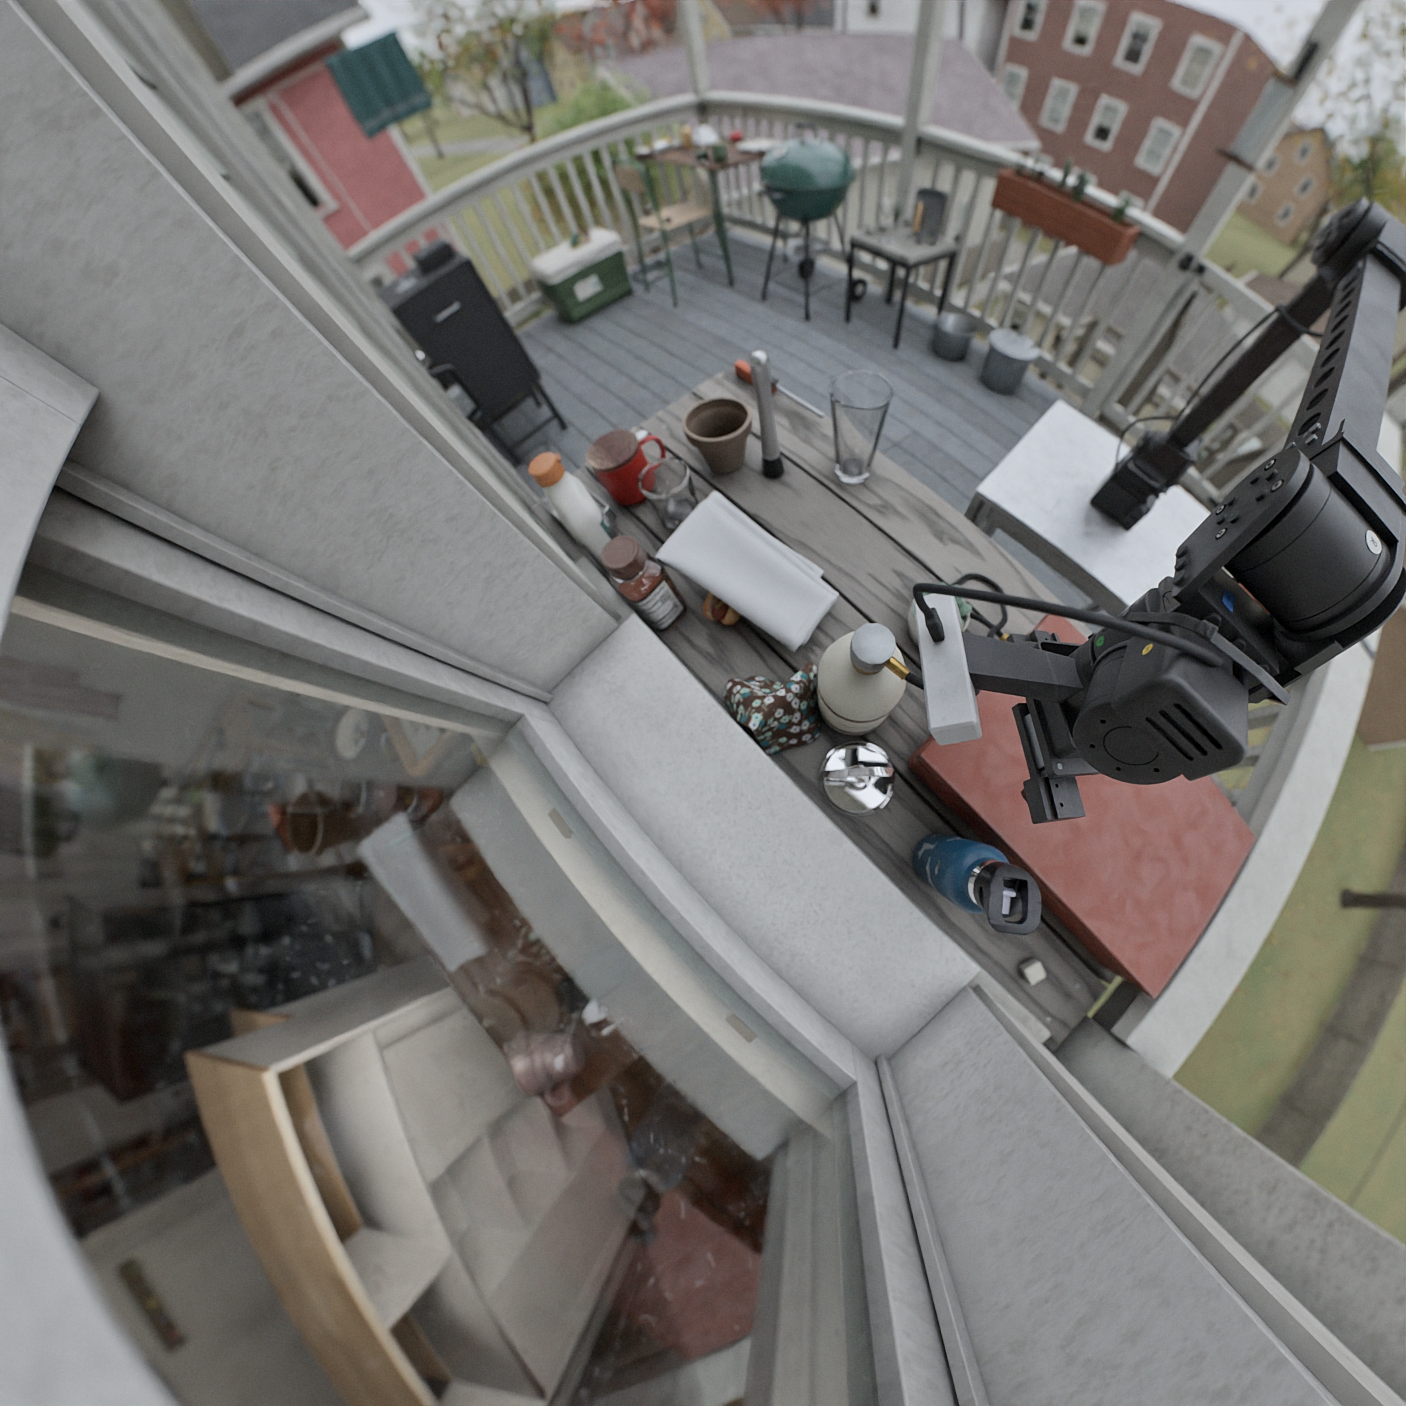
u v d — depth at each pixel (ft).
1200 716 0.418
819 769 1.838
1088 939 1.507
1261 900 1.433
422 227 3.543
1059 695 0.776
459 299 3.102
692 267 6.739
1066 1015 1.620
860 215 5.216
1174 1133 0.905
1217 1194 0.648
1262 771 1.880
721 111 4.332
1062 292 4.408
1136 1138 0.991
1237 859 1.417
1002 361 5.282
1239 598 0.486
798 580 1.748
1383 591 0.302
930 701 0.693
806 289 5.706
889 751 1.856
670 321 6.259
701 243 7.018
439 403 1.508
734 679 1.807
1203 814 1.457
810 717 1.767
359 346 0.418
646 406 5.739
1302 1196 0.476
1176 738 0.461
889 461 2.172
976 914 1.720
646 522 2.082
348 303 0.875
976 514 2.293
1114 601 2.056
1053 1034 1.602
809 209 4.401
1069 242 3.406
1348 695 1.642
